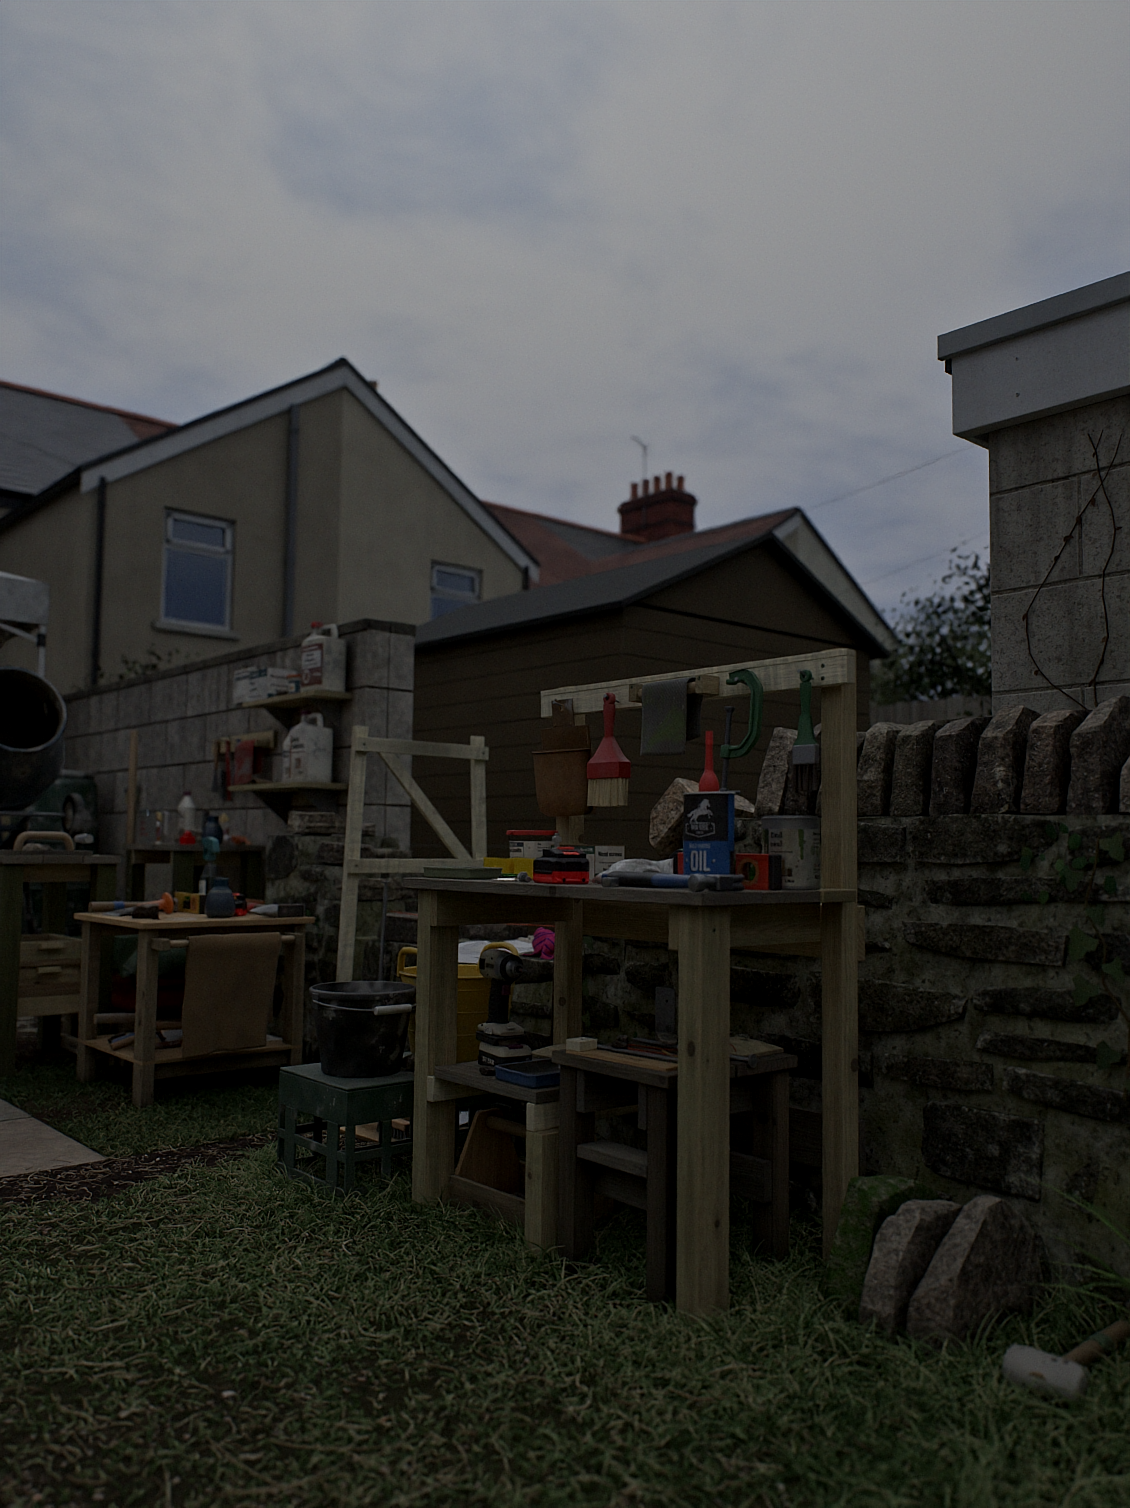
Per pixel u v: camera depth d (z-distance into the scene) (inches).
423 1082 97.01
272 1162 108.63
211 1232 90.09
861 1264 75.02
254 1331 72.70
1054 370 100.37
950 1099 85.94
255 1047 138.50
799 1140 89.11
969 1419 60.77
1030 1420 60.85
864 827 93.16
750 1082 85.14
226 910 143.27
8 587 262.86
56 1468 56.59
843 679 85.03
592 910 107.69
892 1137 89.35
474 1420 61.17
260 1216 94.64
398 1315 73.89
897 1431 59.72
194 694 226.61
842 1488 55.65
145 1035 133.62
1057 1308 75.57
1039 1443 58.35
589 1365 67.60
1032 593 102.67
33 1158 111.60
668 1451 58.88
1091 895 78.44
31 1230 90.98
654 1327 73.13
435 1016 97.53
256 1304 75.70
